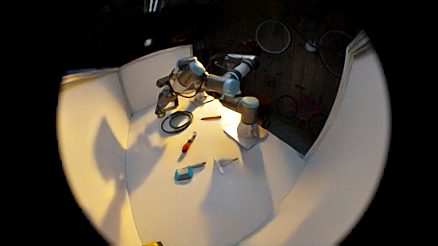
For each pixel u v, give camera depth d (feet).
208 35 8.228
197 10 6.032
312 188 0.480
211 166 1.529
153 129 2.231
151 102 3.338
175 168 1.461
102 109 0.934
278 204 0.922
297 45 3.453
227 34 6.639
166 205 0.922
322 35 1.536
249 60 1.293
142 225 0.522
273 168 1.418
